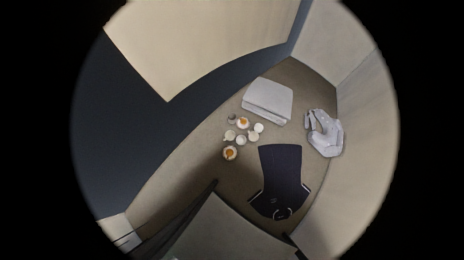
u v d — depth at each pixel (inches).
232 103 35.97
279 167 26.11
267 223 18.79
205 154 28.10
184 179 24.61
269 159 27.25
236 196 23.01
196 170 25.99
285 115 26.76
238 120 32.12
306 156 27.17
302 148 28.44
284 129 31.50
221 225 12.92
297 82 43.58
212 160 27.39
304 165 25.92
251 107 32.30
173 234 3.52
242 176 25.48
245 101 32.60
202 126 32.01
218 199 15.43
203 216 13.66
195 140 29.93
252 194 23.17
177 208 20.31
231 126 31.98
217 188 23.96
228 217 13.78
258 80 33.33
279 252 8.58
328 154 23.82
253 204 21.75
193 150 28.54
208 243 10.58
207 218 13.51
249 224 13.00
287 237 13.76
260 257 8.43
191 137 30.34
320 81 47.47
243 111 34.44
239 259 8.43
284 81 42.97
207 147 29.02
